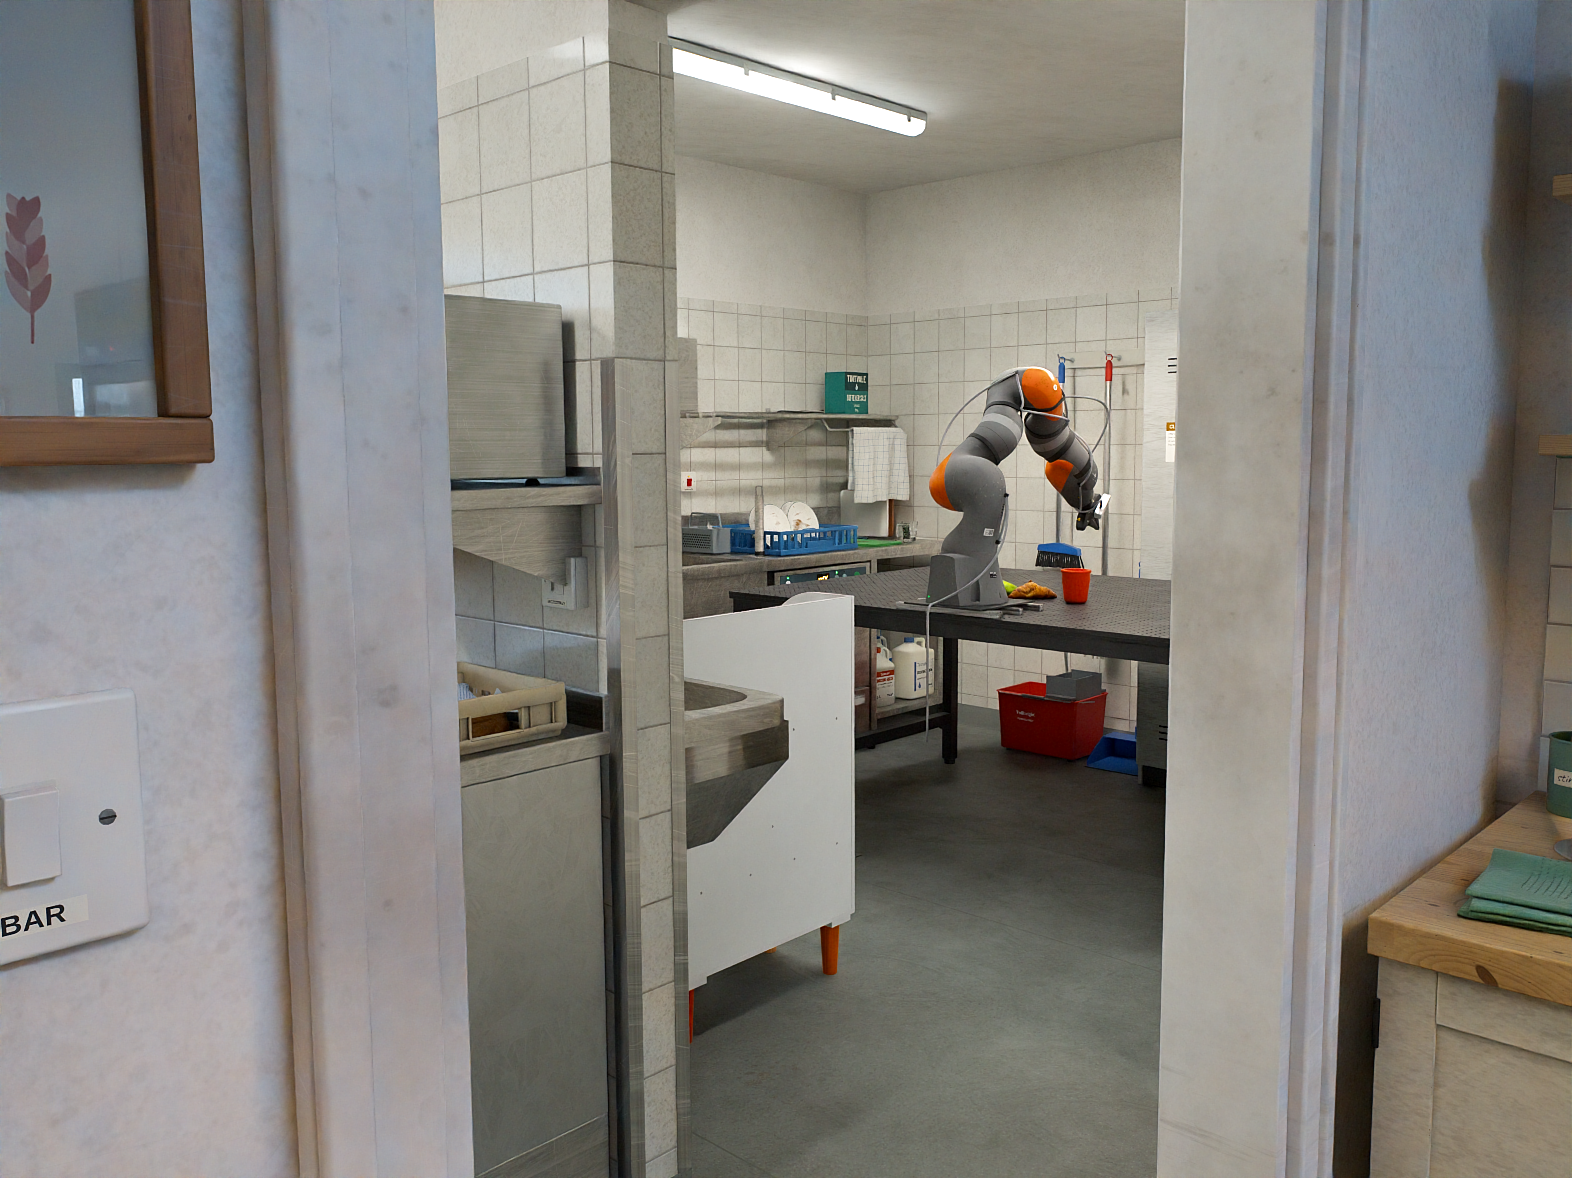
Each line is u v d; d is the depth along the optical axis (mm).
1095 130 5080
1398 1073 1261
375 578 490
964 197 5949
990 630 3727
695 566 4813
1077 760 5469
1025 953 3411
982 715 6106
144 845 446
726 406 5755
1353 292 1181
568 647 2143
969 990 3183
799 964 3348
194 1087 472
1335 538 1195
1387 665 1380
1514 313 1638
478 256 2235
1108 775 5220
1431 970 1232
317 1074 482
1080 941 3490
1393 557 1371
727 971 3307
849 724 3223
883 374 6360
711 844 2881
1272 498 1190
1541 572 1669
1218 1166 1282
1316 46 1132
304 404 456
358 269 476
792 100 4307
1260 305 1183
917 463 6257
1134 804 4802
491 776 1921
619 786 2075
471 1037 1929
